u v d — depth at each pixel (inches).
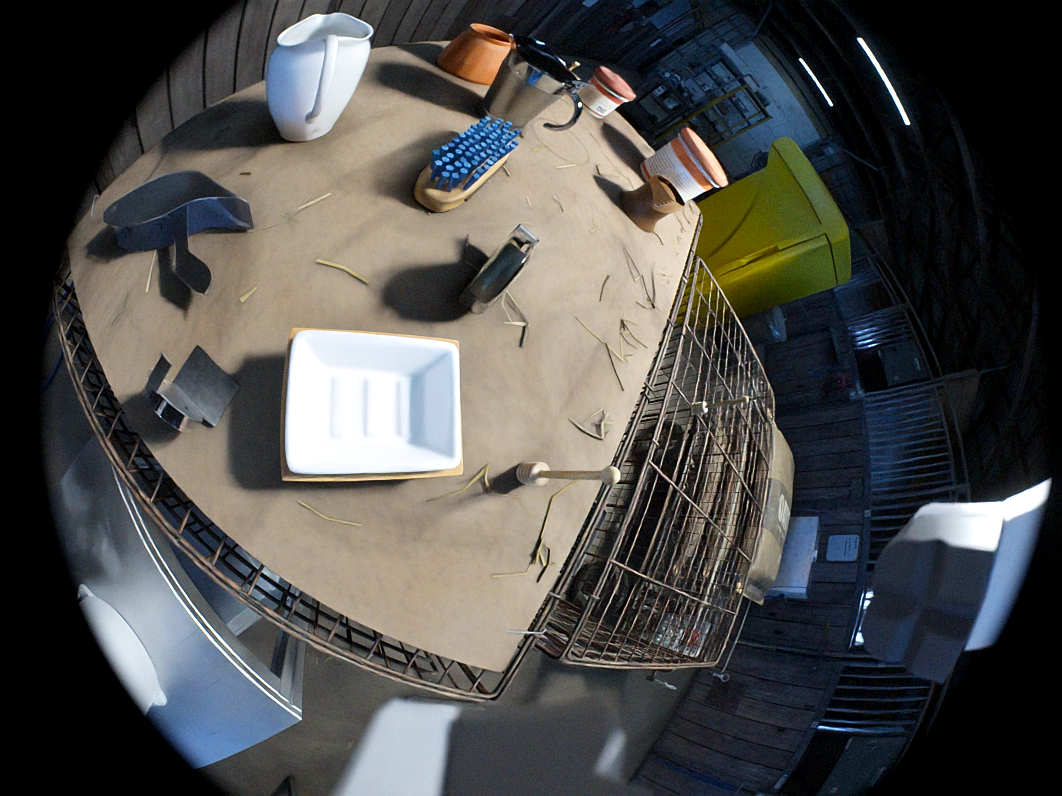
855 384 85.68
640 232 18.86
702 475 43.92
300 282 7.26
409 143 9.81
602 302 15.00
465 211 11.13
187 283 4.20
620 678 51.31
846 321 100.20
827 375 99.94
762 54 104.14
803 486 85.76
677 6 64.44
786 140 35.22
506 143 11.46
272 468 6.31
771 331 78.44
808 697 37.10
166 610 3.75
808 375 108.73
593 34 79.70
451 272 10.47
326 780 13.18
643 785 43.13
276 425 6.56
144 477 4.27
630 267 16.94
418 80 10.09
